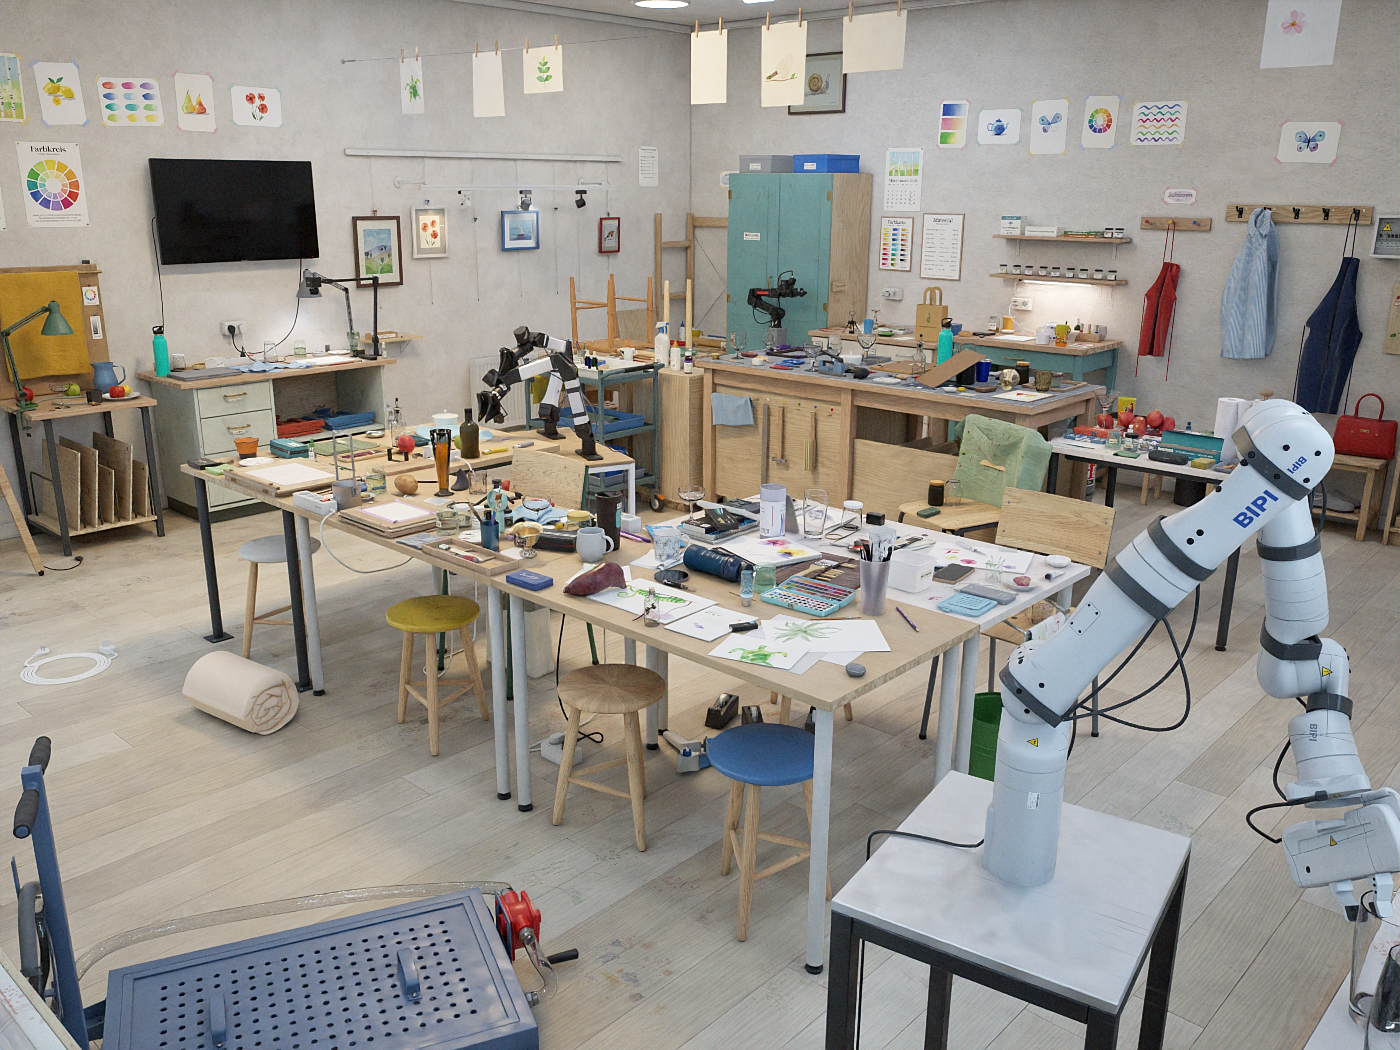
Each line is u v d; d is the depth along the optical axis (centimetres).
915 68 780.9
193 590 538.7
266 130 674.1
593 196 864.9
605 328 900.0
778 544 356.4
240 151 665.5
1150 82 680.3
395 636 485.7
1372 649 478.0
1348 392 642.8
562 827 342.5
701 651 280.7
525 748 345.3
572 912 302.7
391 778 370.1
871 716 415.1
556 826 343.0
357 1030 234.8
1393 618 512.5
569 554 353.4
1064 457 511.2
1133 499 704.4
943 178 783.5
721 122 902.6
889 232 819.7
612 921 299.1
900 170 804.2
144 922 297.6
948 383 564.1
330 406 736.9
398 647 474.2
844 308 825.8
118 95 612.2
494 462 476.6
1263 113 643.1
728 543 361.9
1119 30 686.2
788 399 606.9
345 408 735.8
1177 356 702.1
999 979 143.9
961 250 784.5
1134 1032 260.9
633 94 873.9
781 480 621.5
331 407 737.5
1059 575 336.9
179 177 633.5
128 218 628.2
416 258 764.3
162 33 622.3
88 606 517.7
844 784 368.0
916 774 374.5
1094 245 722.7
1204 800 359.7
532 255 834.0
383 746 391.0
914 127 790.4
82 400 595.4
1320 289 641.7
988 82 748.0
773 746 296.6
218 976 258.6
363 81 712.3
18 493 615.0
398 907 273.7
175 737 396.5
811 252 809.4
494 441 506.8
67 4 586.7
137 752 385.9
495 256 810.4
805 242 811.1
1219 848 333.7
